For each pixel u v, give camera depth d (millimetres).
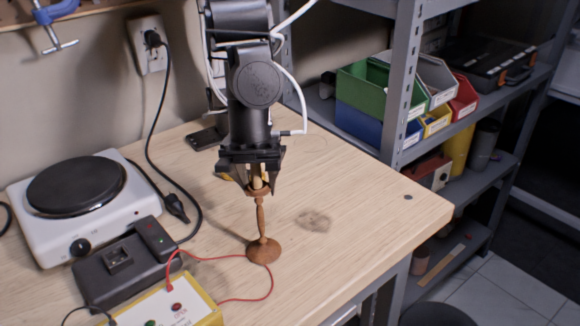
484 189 1439
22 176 863
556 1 2184
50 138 864
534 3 2261
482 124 1416
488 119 1438
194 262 679
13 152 832
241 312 604
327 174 860
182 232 735
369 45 1382
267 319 594
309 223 745
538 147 2516
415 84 946
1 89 771
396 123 868
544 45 1864
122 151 942
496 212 1731
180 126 1025
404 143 954
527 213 2063
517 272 1778
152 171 880
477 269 1794
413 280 1582
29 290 643
